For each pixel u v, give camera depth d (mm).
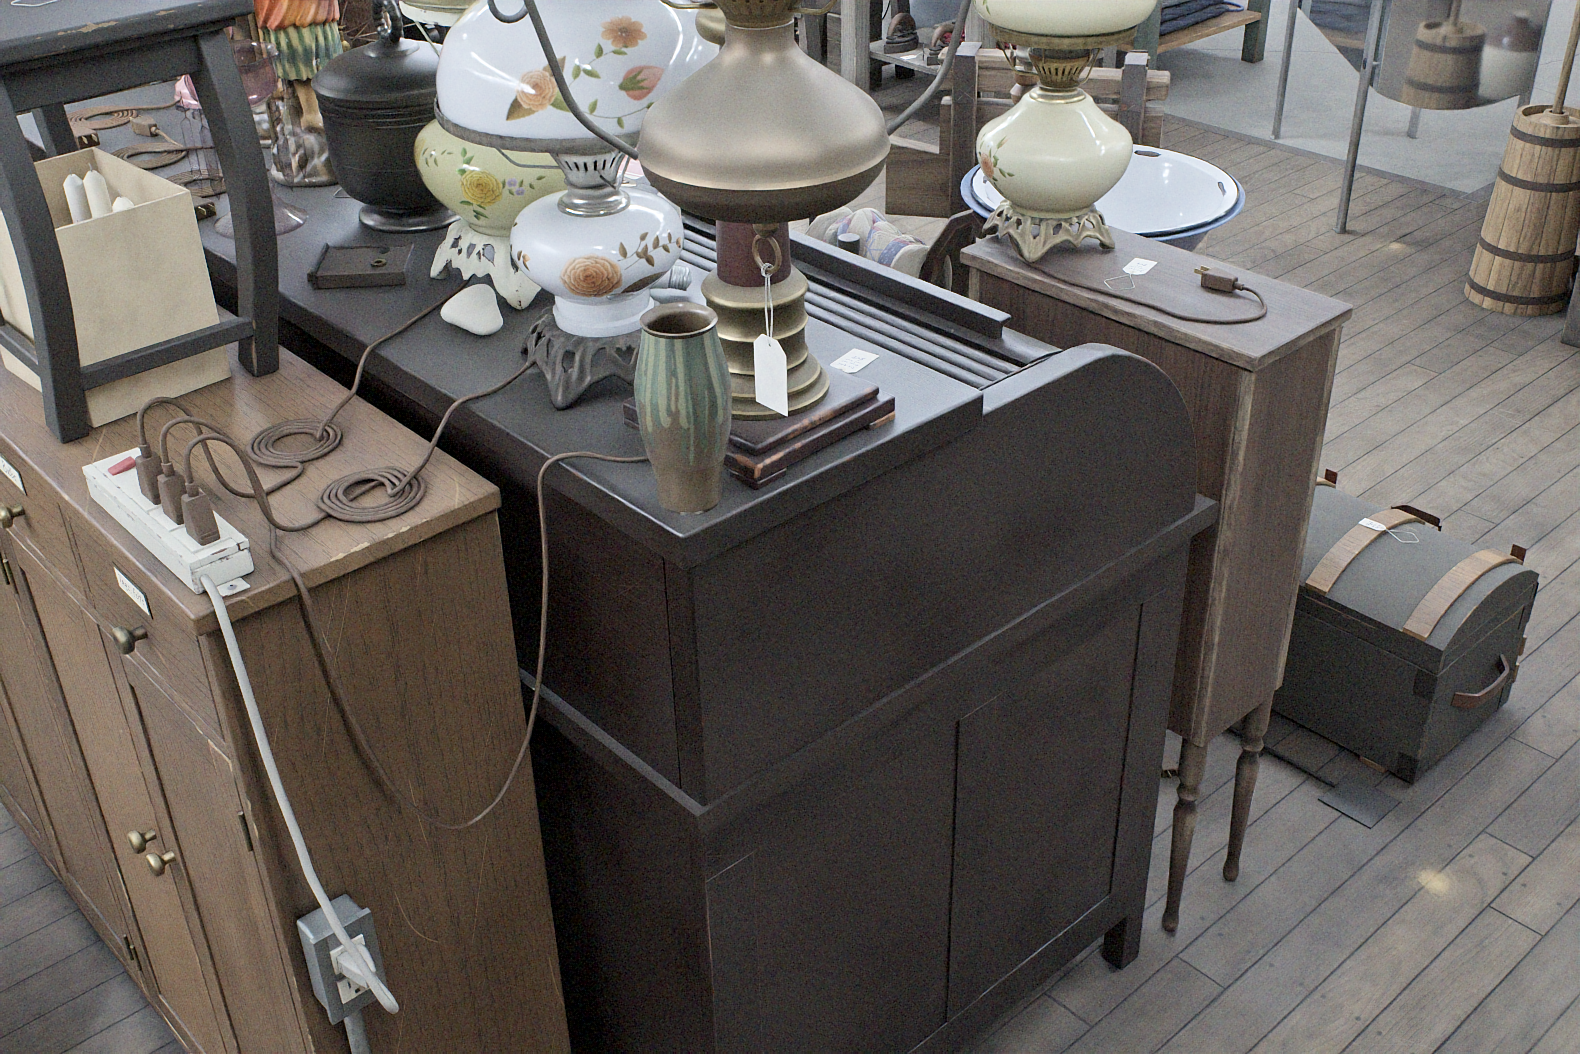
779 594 1454
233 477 1498
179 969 1988
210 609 1317
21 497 1655
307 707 1434
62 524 1565
